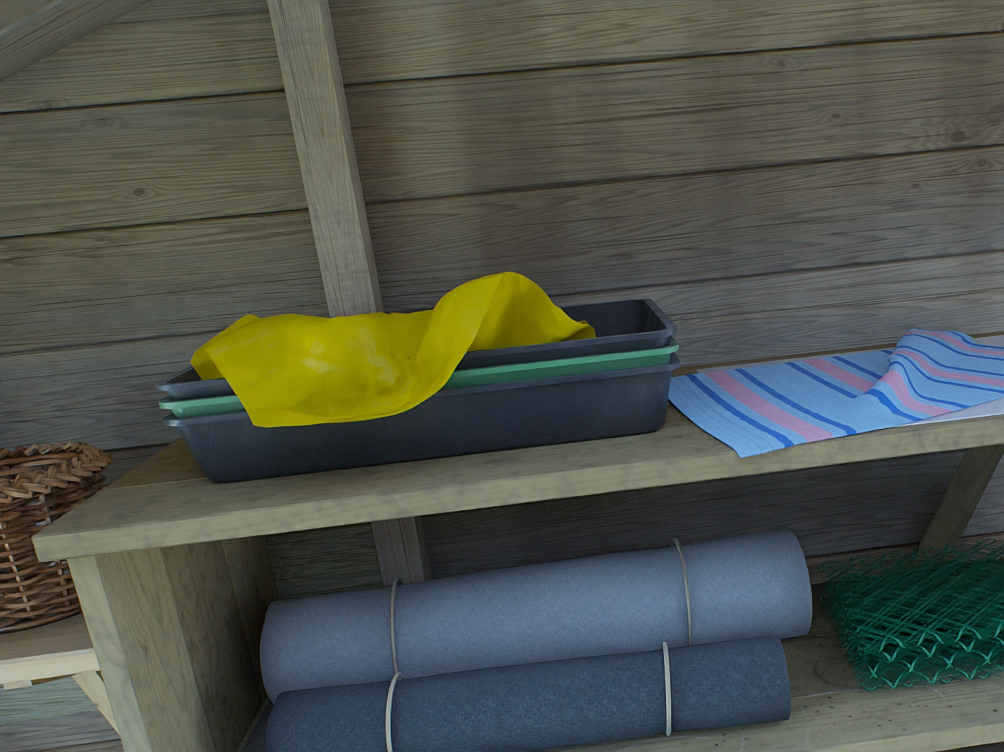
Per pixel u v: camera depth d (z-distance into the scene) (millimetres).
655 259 1069
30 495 832
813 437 728
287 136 988
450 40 981
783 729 855
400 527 1074
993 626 918
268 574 1053
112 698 727
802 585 962
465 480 709
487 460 757
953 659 894
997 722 836
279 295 1031
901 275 1108
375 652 912
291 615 921
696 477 721
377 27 969
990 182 1090
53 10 851
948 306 1125
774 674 832
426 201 1022
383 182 1011
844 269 1098
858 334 1122
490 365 747
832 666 954
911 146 1068
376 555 1080
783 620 968
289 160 994
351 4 961
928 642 984
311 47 928
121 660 719
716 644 860
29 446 1044
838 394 850
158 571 791
